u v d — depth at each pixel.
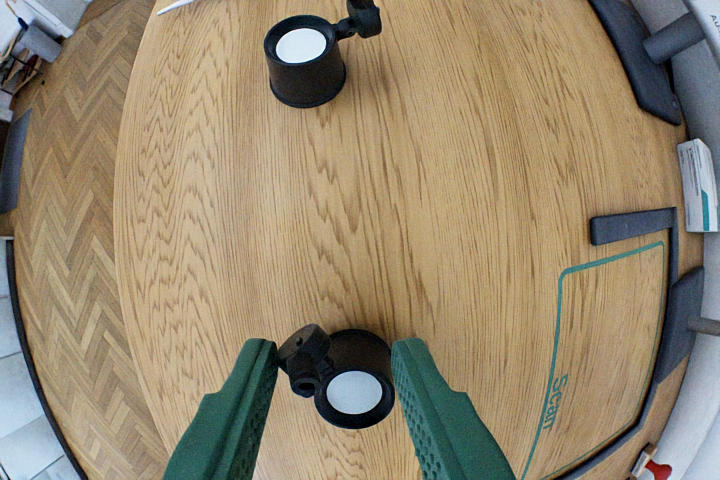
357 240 0.127
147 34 0.130
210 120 0.128
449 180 0.129
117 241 0.124
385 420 0.123
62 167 1.014
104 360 0.978
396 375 0.088
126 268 0.124
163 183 0.126
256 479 0.120
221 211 0.126
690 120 0.130
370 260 0.127
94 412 0.955
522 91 0.132
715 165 0.102
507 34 0.134
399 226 0.127
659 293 0.129
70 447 0.914
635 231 0.123
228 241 0.126
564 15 0.137
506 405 0.124
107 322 0.989
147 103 0.128
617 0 0.130
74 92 1.033
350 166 0.128
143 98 0.128
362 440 0.123
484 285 0.127
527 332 0.126
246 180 0.127
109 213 1.012
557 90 0.133
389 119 0.129
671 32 0.081
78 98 1.032
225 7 0.131
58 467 0.638
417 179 0.128
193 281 0.125
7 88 0.853
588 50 0.136
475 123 0.130
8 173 0.997
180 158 0.127
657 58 0.119
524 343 0.126
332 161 0.128
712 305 0.106
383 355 0.111
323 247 0.126
